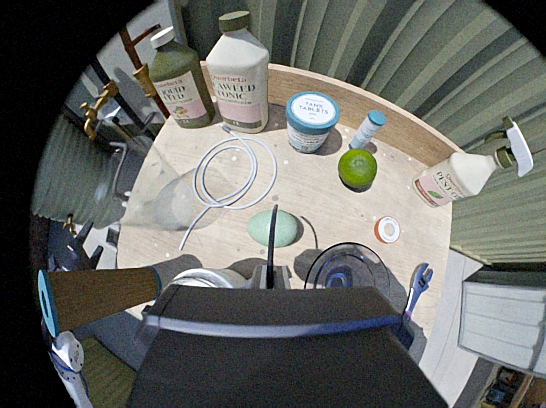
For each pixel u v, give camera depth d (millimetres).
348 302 68
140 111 357
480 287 1269
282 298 66
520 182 391
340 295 72
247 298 62
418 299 363
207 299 57
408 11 109
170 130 270
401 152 380
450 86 252
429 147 330
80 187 376
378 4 109
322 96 248
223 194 294
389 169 368
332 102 249
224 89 191
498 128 276
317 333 53
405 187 373
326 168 337
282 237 259
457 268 1479
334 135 346
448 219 399
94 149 422
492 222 771
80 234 139
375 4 110
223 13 131
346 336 53
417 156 376
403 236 363
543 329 524
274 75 241
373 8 122
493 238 932
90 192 481
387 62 263
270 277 125
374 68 291
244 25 96
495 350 972
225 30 92
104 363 514
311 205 326
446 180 289
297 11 160
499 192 512
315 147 310
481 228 899
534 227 560
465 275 1506
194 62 141
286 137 324
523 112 167
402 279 356
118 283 146
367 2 110
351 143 328
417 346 357
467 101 263
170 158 271
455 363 1443
